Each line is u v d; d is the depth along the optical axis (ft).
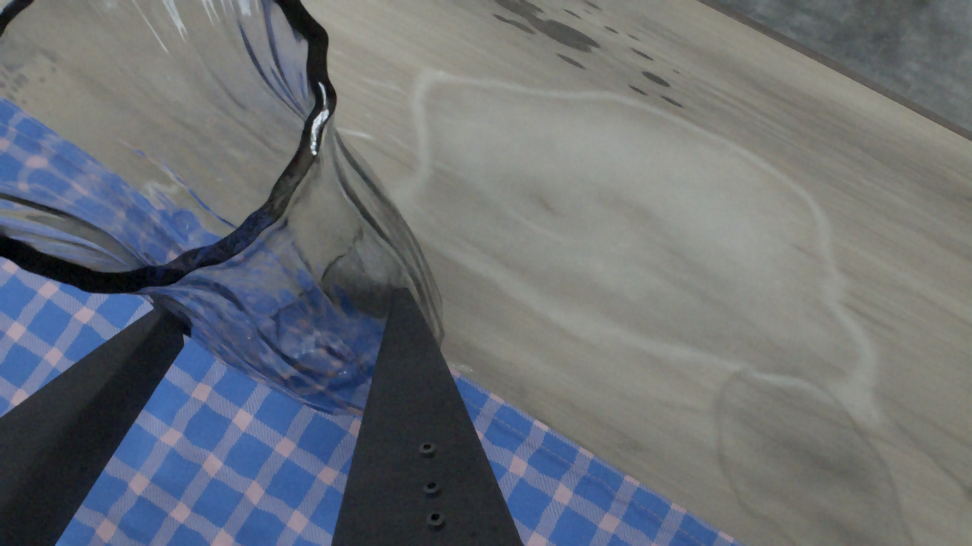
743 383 1.015
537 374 1.016
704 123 1.128
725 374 1.018
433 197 1.089
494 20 1.176
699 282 1.056
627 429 0.996
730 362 1.023
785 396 1.010
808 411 1.005
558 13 1.181
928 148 1.119
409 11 1.180
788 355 1.026
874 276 1.060
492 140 1.116
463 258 1.063
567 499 0.964
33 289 1.038
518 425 0.991
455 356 1.022
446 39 1.166
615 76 1.149
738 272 1.060
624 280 1.055
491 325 1.035
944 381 1.018
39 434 0.488
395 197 1.089
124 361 0.576
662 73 1.152
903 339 1.034
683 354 1.026
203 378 1.005
